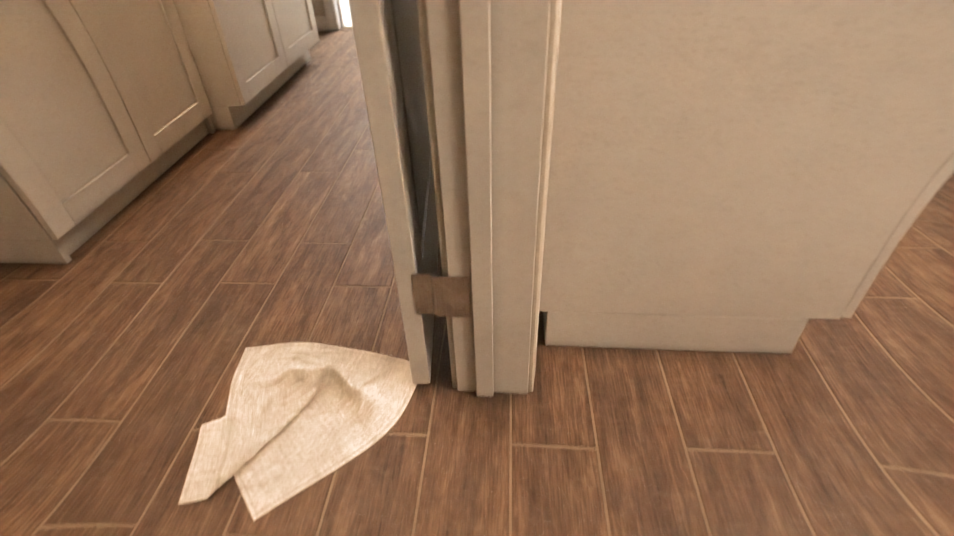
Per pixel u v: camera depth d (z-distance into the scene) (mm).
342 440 920
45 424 985
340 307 1207
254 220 1538
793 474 832
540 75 603
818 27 661
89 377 1072
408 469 872
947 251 1268
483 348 896
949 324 1081
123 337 1163
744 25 666
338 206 1581
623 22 677
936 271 1210
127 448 931
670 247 895
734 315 980
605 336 1046
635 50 697
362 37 597
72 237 1446
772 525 771
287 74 2592
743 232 863
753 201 825
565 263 937
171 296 1271
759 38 674
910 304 1128
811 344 1048
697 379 993
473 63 590
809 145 759
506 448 893
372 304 1209
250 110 2231
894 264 1236
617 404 955
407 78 834
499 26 573
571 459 872
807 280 914
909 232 1334
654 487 827
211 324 1183
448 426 934
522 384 965
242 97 2025
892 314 1106
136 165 1633
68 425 979
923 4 647
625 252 910
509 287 815
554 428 920
